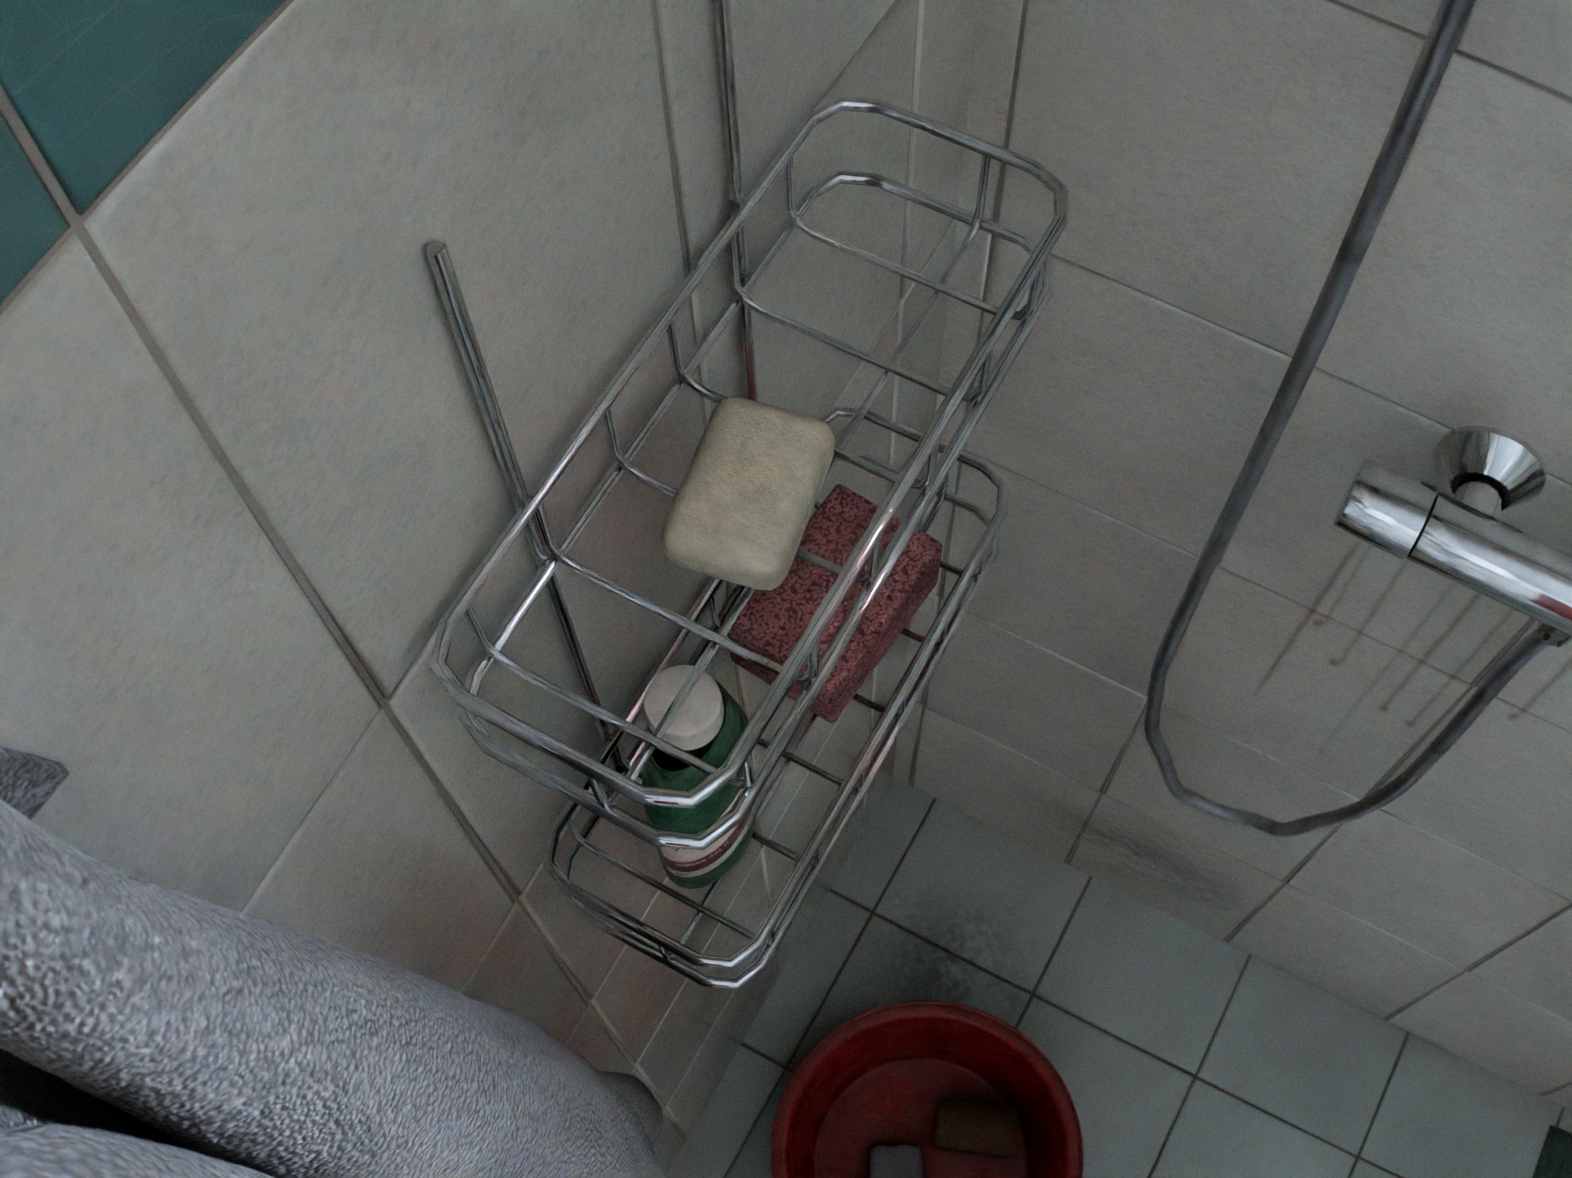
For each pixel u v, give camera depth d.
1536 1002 1.439
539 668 0.637
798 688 0.776
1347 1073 1.666
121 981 0.253
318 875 0.530
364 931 0.589
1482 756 1.125
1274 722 1.250
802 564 0.782
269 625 0.429
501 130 0.424
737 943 1.374
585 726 0.723
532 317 0.493
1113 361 0.969
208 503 0.377
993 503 1.192
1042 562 1.229
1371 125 0.710
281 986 0.311
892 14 0.667
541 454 0.546
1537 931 1.314
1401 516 0.826
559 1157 0.508
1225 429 0.967
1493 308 0.763
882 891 1.776
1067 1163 1.537
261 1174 0.302
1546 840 1.176
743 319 0.658
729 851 0.729
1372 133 0.714
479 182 0.426
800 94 0.612
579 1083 0.568
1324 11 0.670
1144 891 1.729
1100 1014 1.706
